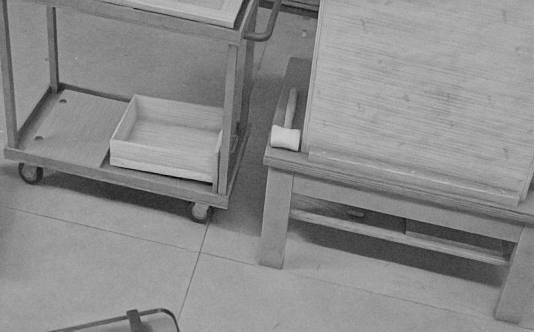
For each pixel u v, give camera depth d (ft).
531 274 8.693
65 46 12.432
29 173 9.773
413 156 8.385
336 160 8.412
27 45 12.322
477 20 7.534
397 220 9.193
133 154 9.423
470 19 7.542
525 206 8.345
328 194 8.652
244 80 9.931
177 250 9.335
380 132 8.313
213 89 12.011
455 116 8.070
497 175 8.320
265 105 11.852
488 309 9.212
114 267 9.011
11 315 8.321
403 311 9.029
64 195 9.824
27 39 12.454
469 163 8.308
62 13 13.196
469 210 8.435
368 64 7.956
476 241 8.983
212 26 8.148
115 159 9.469
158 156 9.374
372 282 9.318
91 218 9.571
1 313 8.326
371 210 9.273
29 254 9.006
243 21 8.307
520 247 8.544
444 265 9.685
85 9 8.298
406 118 8.179
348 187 8.562
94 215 9.617
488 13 7.482
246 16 8.397
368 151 8.452
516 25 7.492
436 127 8.169
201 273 9.101
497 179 8.344
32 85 11.525
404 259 9.681
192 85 12.025
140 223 9.607
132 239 9.384
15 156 9.427
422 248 9.870
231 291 8.947
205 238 9.545
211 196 9.208
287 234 9.769
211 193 9.222
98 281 8.823
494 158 8.228
